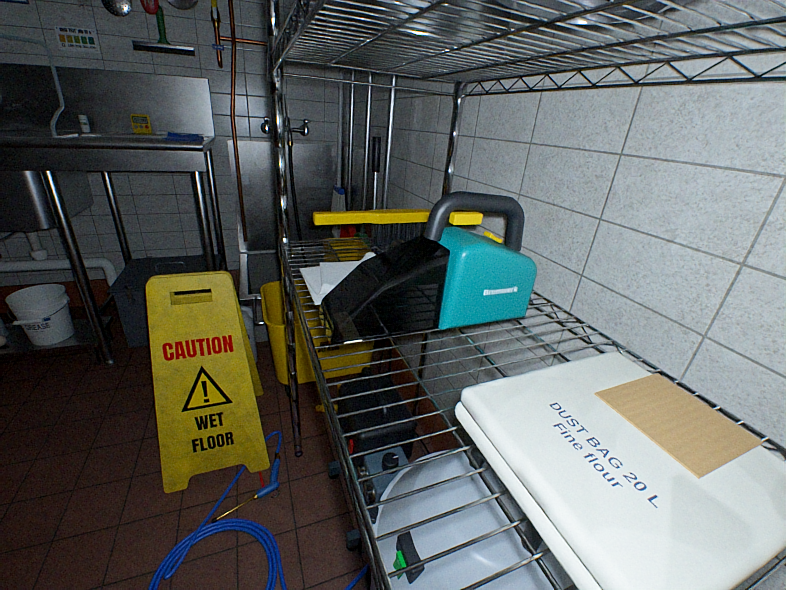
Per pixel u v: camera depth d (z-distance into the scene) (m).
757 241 0.378
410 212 0.828
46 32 1.383
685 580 0.196
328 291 0.572
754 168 0.373
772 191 0.361
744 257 0.390
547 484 0.251
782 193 0.354
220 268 1.905
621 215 0.524
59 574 0.786
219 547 0.877
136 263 1.692
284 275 0.858
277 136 0.720
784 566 0.373
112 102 1.541
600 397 0.335
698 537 0.219
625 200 0.516
